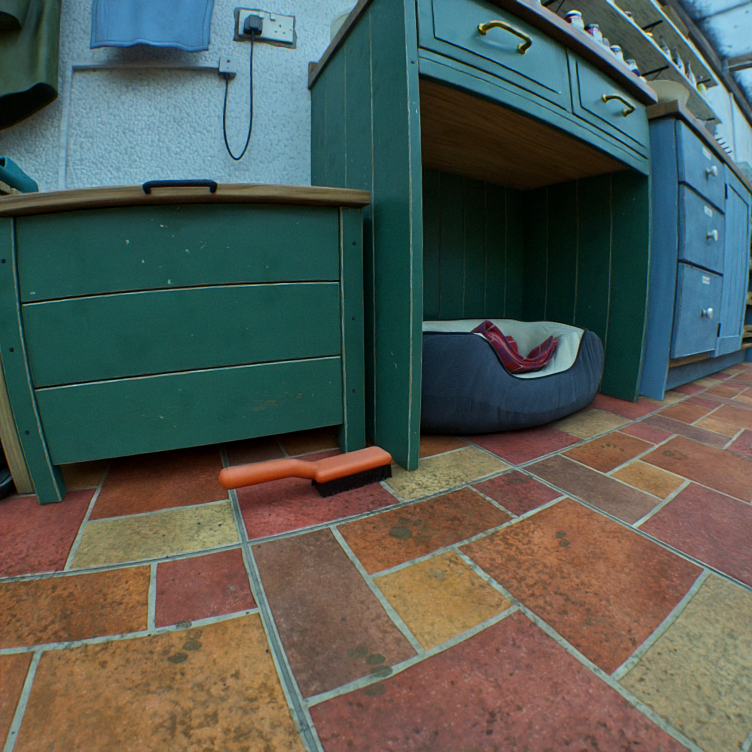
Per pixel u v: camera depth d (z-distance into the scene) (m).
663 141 0.775
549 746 0.174
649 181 0.773
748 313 1.539
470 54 0.480
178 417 0.531
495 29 0.484
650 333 0.943
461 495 0.521
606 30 1.116
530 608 0.306
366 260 0.651
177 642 0.266
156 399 0.511
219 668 0.246
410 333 0.549
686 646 0.224
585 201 0.966
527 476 0.566
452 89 0.502
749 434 0.643
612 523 0.421
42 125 0.580
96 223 0.421
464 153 0.865
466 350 0.675
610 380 0.990
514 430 0.767
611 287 0.946
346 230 0.573
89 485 0.522
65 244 0.408
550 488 0.525
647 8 1.120
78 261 0.421
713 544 0.341
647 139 0.743
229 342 0.542
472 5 0.455
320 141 0.794
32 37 0.442
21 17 0.396
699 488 0.468
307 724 0.206
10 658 0.207
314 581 0.359
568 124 0.604
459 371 0.675
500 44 0.495
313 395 0.620
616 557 0.357
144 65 0.632
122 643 0.254
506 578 0.351
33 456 0.434
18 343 0.399
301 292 0.573
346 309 0.604
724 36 1.585
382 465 0.570
